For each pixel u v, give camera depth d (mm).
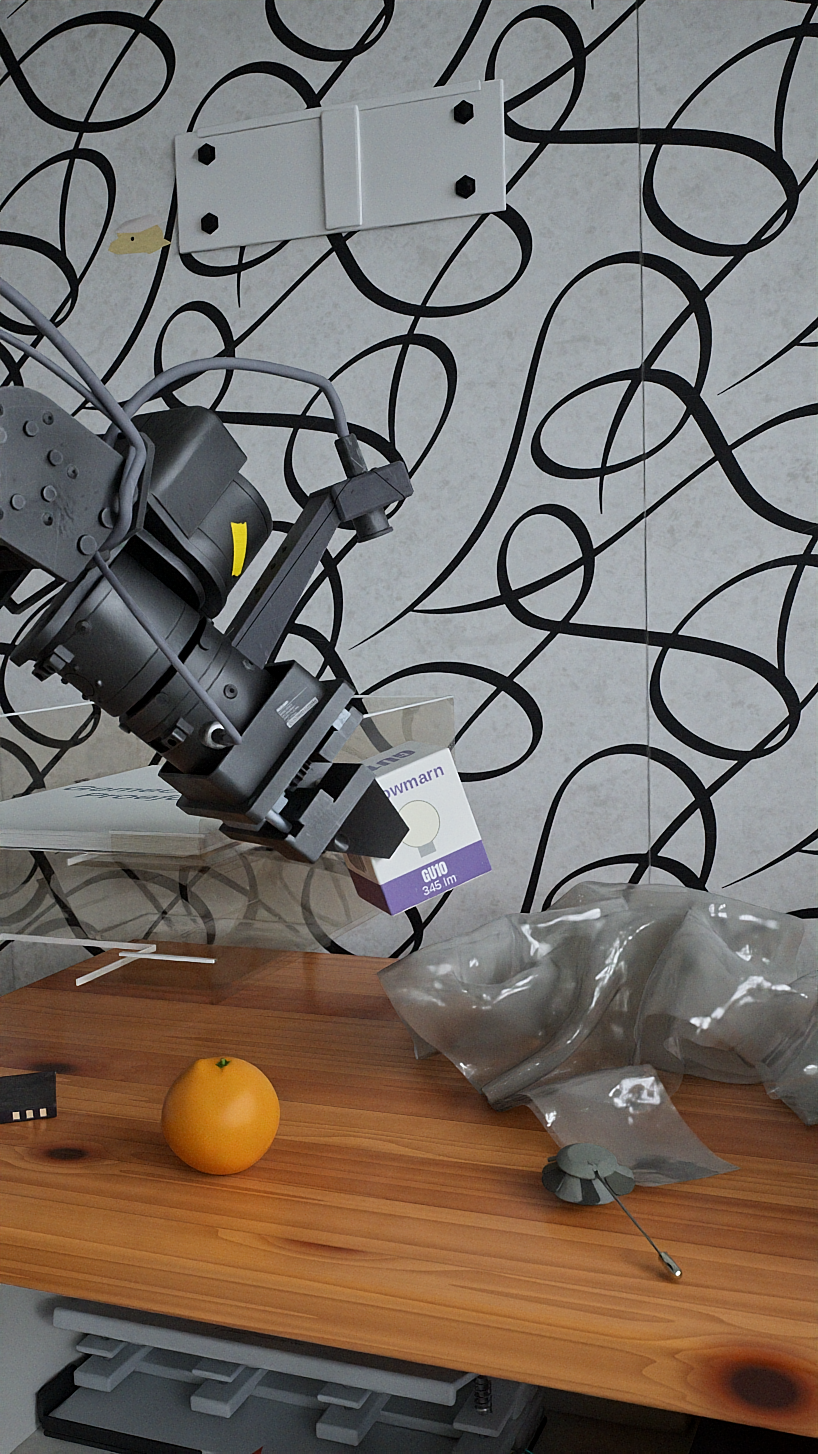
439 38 948
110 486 550
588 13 910
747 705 919
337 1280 533
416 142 958
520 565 966
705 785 935
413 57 956
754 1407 474
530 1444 794
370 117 968
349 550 1012
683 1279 525
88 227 1064
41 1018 877
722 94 885
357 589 1013
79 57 1051
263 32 995
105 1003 905
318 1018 860
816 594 896
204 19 1011
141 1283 564
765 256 886
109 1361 853
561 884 979
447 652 992
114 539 553
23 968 1160
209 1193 613
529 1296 516
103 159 1053
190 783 603
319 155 985
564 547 953
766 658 911
